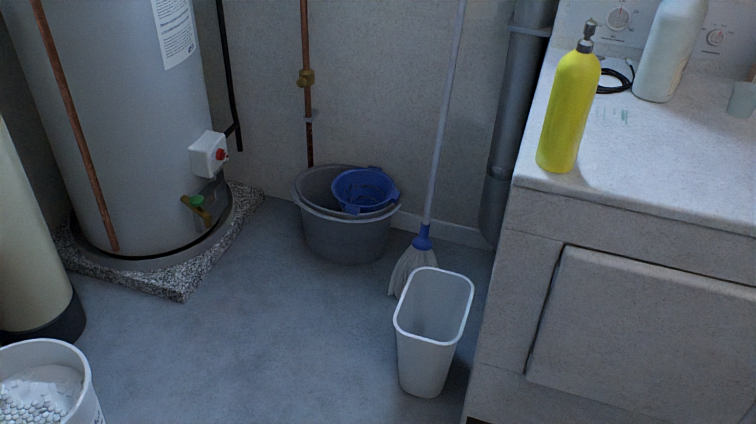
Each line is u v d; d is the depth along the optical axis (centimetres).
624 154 120.2
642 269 116.2
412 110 205.9
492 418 162.1
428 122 206.7
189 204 199.1
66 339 188.6
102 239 206.2
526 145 121.6
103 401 176.6
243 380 183.4
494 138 192.4
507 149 190.9
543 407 152.6
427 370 169.7
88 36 159.5
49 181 220.3
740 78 147.1
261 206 246.6
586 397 142.0
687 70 149.6
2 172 152.1
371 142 219.4
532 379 144.3
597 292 122.3
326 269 220.4
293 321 201.4
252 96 224.2
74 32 158.3
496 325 140.5
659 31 128.0
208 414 174.4
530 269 127.2
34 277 171.1
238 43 212.3
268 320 201.4
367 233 211.4
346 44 199.0
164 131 185.2
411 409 177.7
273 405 177.3
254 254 225.2
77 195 197.3
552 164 113.5
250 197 241.4
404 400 179.9
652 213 109.8
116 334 195.1
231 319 201.3
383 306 207.7
